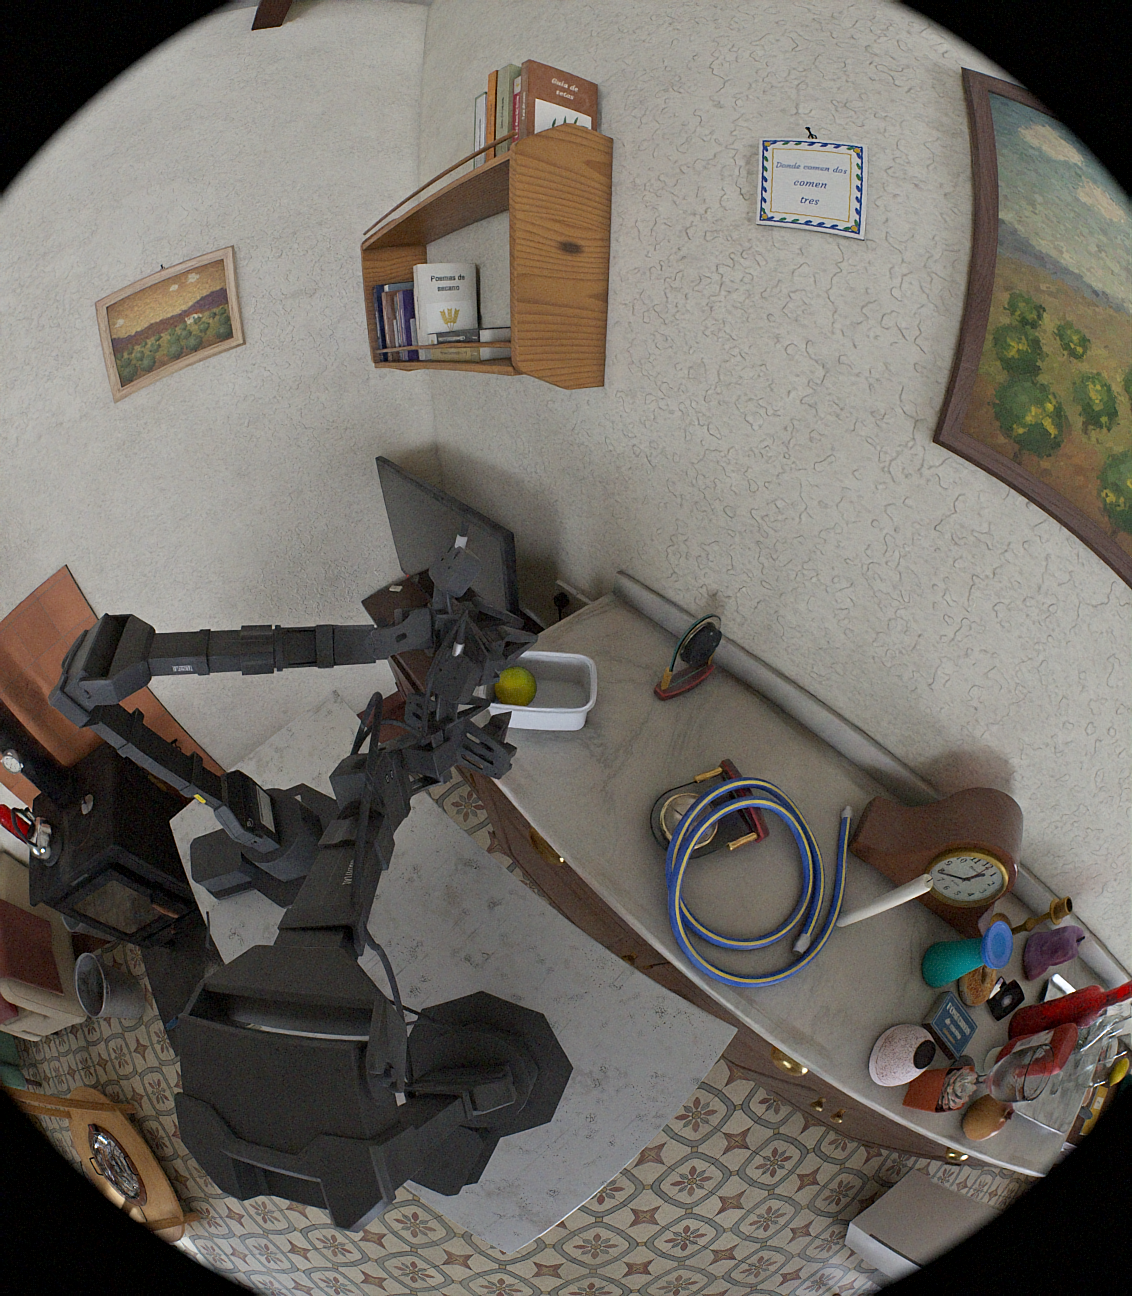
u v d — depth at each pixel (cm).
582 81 22.1
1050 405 16.5
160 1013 56.8
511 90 22.2
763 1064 47.1
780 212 27.4
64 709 16.5
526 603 130.5
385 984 38.1
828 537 50.0
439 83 33.2
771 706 69.2
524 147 28.5
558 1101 27.7
